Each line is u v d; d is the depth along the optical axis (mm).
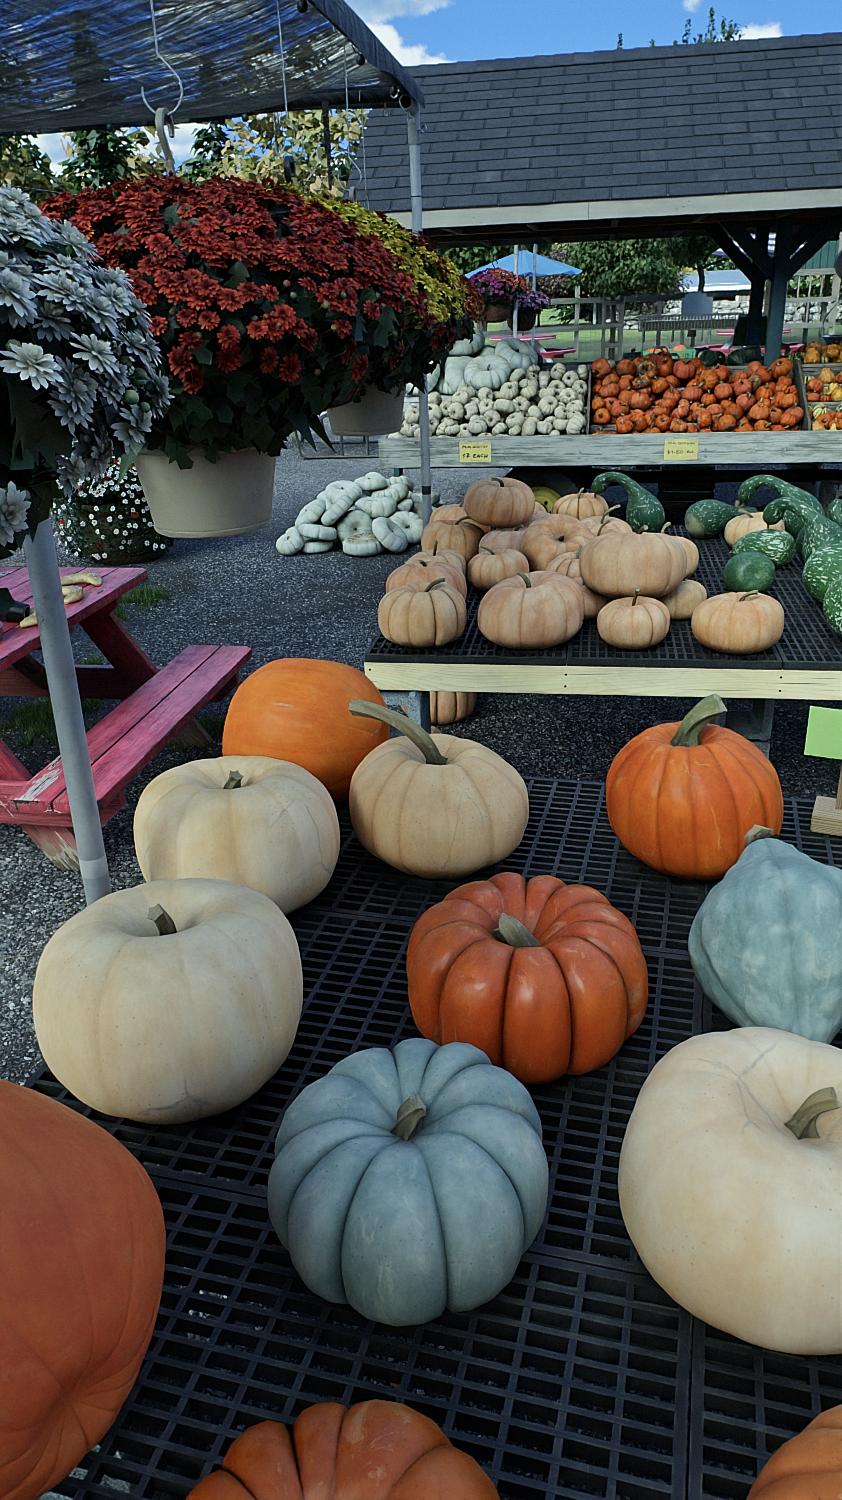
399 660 3081
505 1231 1018
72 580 3996
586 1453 965
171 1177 1270
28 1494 831
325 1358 1054
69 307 719
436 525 4026
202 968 1269
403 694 3125
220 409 1657
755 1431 965
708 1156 997
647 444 6276
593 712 4460
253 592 6503
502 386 6653
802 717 4314
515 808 1828
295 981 1396
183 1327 1098
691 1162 1001
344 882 1910
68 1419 855
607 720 4368
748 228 7411
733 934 1397
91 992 1251
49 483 893
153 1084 1250
